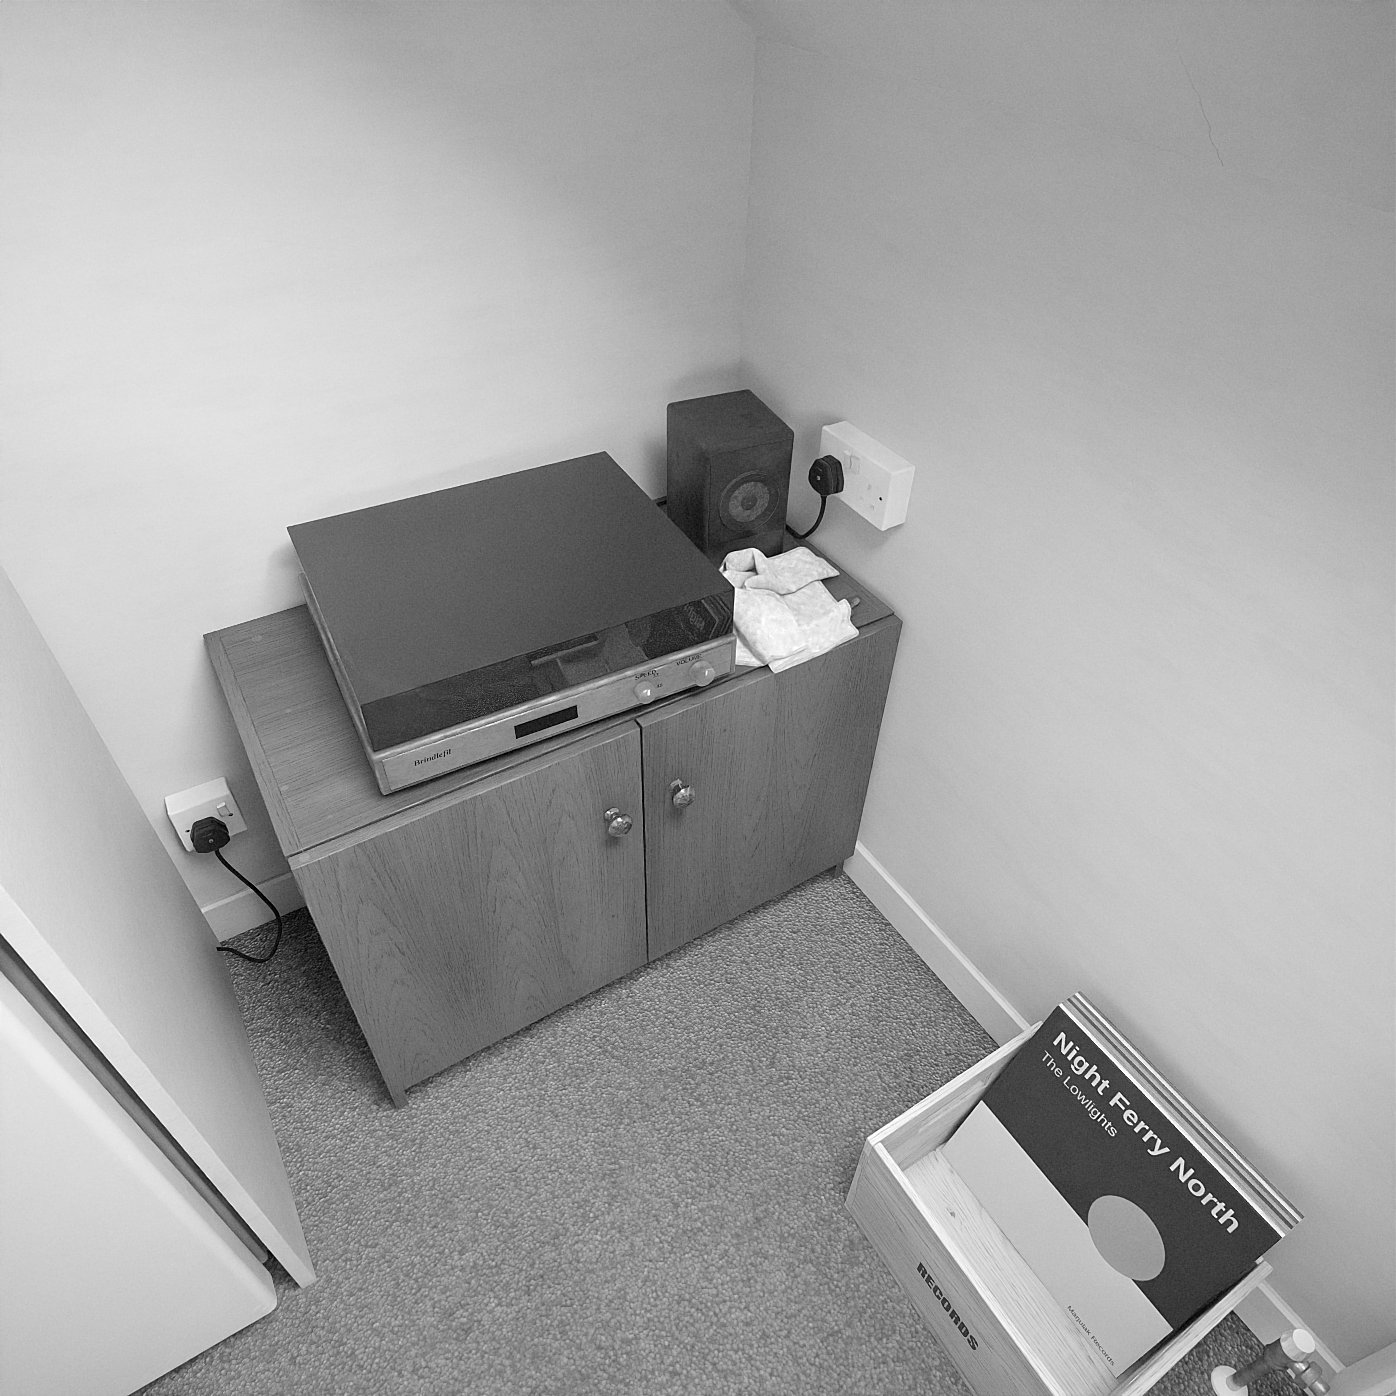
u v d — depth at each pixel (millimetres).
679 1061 1451
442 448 1277
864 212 1119
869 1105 1407
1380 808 834
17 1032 701
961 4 795
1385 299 698
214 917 1542
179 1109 883
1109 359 909
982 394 1061
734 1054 1461
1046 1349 1176
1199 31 632
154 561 1163
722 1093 1416
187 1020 1073
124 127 906
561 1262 1246
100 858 968
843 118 1096
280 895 1591
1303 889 928
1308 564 814
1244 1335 1202
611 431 1405
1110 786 1100
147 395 1052
